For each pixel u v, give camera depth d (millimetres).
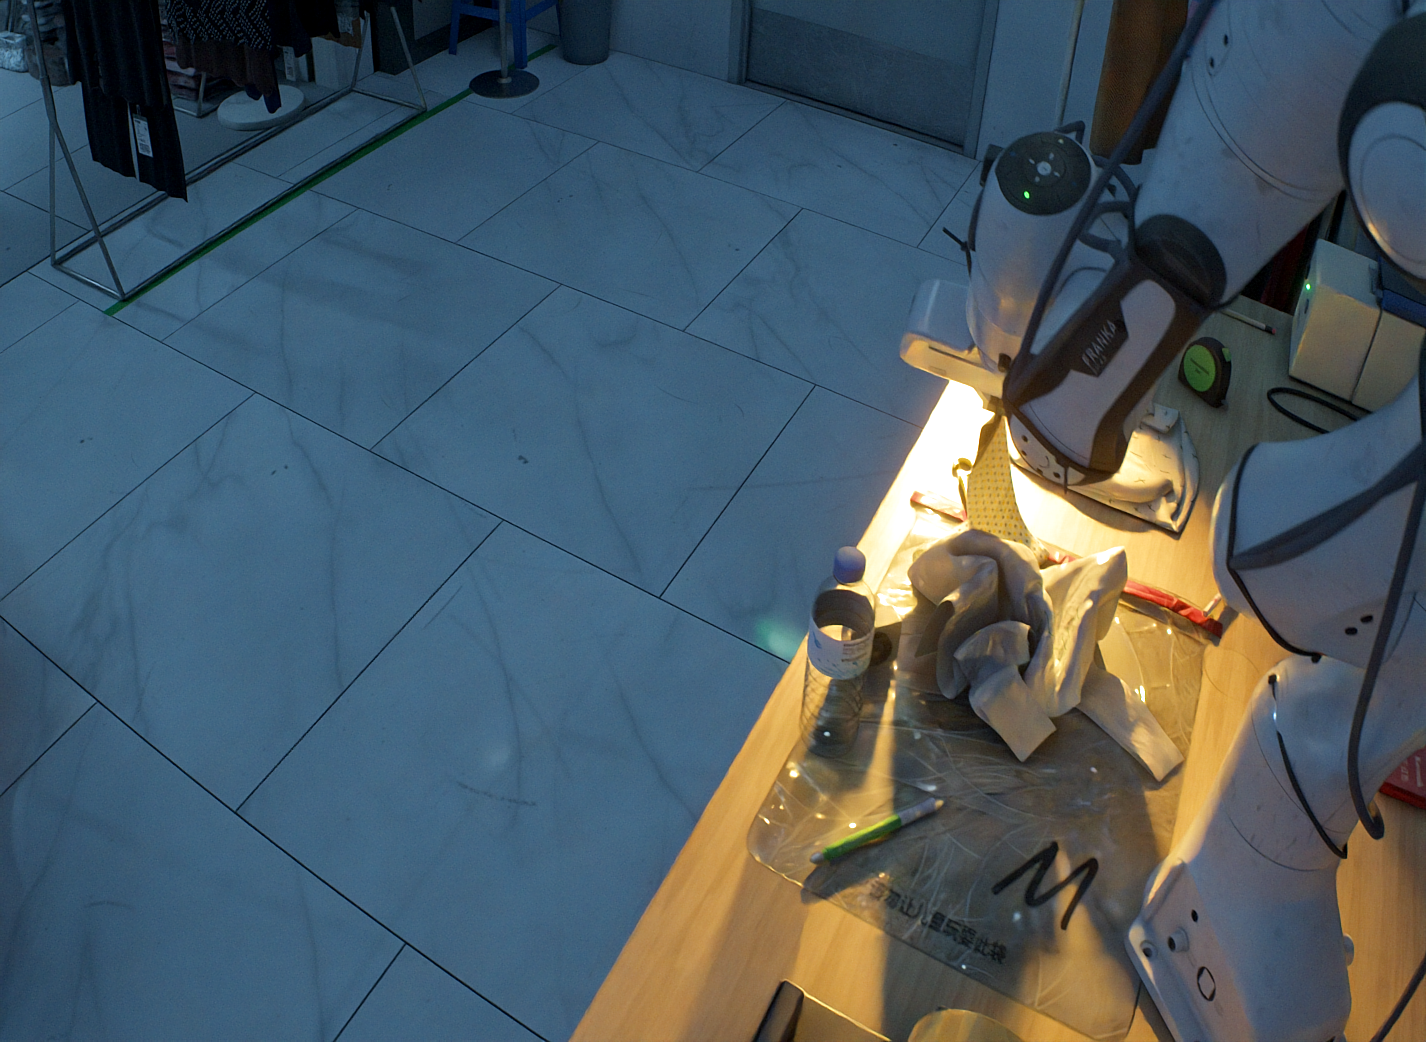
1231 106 526
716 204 3470
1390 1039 792
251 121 3703
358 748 1900
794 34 4075
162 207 3286
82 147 3608
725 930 847
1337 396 1468
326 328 2832
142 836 1724
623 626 2158
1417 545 545
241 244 3131
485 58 4293
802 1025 769
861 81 4034
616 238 3265
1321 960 742
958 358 978
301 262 3070
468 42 4421
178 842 1725
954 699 1032
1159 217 590
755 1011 800
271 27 3041
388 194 3395
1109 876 900
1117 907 879
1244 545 648
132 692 1935
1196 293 592
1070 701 985
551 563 2268
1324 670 723
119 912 1620
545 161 3621
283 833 1761
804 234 3367
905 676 1049
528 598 2193
